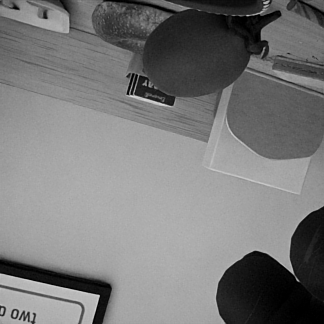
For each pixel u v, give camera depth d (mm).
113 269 742
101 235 732
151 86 557
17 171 695
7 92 680
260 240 790
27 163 697
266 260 89
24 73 641
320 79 440
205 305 782
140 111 681
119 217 735
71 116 704
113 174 726
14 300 699
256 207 782
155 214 747
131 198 736
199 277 774
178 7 393
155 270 757
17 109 686
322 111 593
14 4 571
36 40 640
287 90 582
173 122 693
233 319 86
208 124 704
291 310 83
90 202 723
